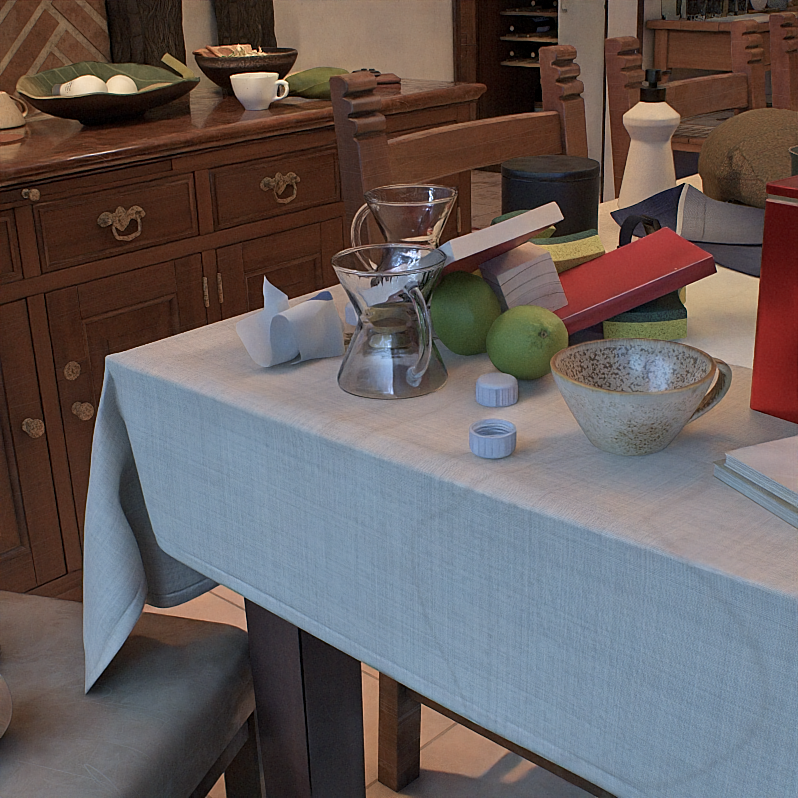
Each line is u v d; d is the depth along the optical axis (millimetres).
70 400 1937
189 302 2072
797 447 755
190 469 980
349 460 837
